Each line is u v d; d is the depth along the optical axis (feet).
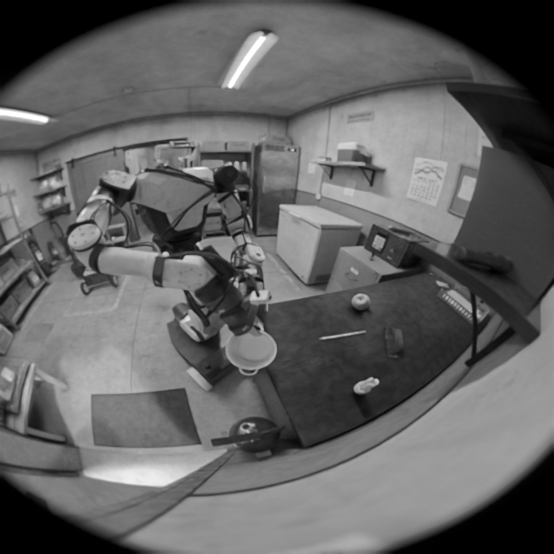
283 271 7.797
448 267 0.745
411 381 1.549
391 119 3.012
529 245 0.465
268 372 1.771
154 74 1.798
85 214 1.077
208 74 2.461
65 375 2.896
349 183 5.926
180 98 4.101
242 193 10.693
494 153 0.415
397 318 2.464
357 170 5.321
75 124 3.218
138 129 5.907
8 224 3.644
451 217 3.036
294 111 6.364
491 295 0.517
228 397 3.373
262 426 1.321
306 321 2.421
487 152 0.463
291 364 1.861
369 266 4.021
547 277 0.353
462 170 2.196
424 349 1.926
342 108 4.242
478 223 0.824
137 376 3.493
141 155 12.024
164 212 1.806
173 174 1.581
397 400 1.375
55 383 2.278
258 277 2.153
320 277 6.792
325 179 7.093
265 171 8.312
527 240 0.472
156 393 3.201
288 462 0.760
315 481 0.341
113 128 5.229
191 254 1.125
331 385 1.626
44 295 5.396
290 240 7.300
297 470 0.541
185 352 3.754
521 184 0.355
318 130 6.076
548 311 0.258
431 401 0.776
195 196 1.896
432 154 2.686
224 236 10.982
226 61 1.779
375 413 1.289
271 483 0.411
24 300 4.379
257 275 2.164
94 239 0.979
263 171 8.287
